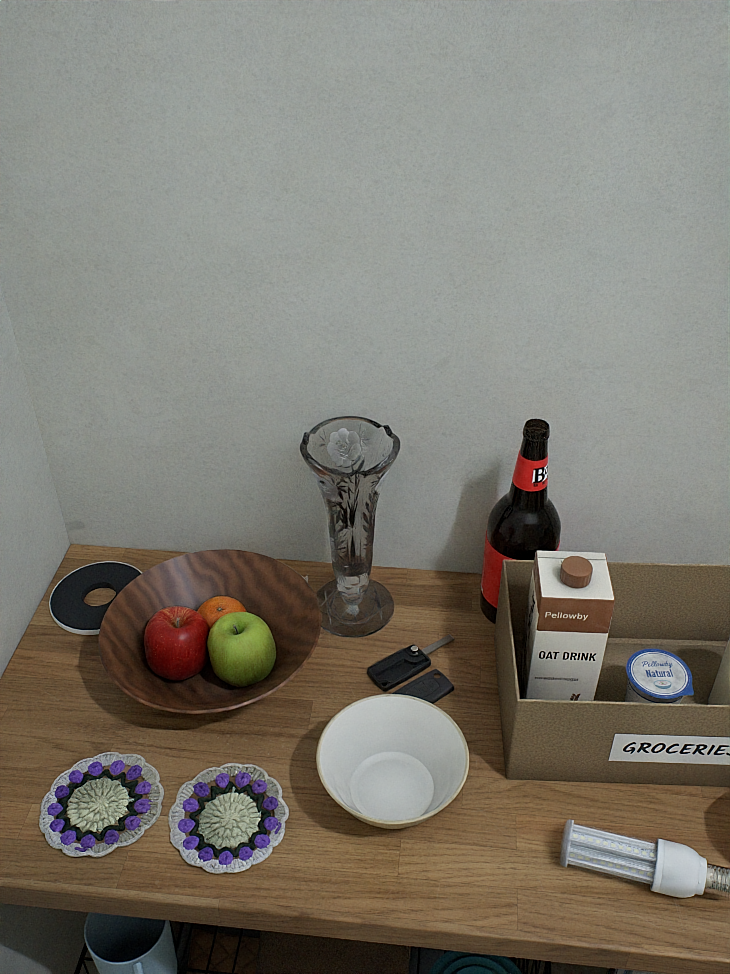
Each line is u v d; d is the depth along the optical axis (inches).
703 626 44.78
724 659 40.64
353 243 39.04
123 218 39.46
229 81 35.60
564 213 37.33
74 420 46.27
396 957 49.47
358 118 35.93
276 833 37.71
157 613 42.83
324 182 37.59
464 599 47.94
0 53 35.89
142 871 36.74
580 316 39.97
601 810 38.71
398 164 36.84
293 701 43.01
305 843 37.61
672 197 36.50
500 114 35.28
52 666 44.66
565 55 33.81
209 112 36.39
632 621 44.76
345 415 44.37
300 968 49.00
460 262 39.05
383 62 34.60
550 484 45.56
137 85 36.06
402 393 43.28
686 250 37.73
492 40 33.76
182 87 35.93
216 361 43.30
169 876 36.57
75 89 36.41
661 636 45.31
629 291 39.05
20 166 38.56
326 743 38.45
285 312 41.36
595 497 45.76
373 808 38.45
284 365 43.04
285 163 37.29
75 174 38.51
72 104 36.78
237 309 41.52
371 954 49.65
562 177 36.47
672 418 42.57
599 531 47.03
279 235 39.18
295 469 46.67
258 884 36.31
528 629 40.43
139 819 38.20
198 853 37.08
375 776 39.60
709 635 45.14
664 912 35.43
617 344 40.59
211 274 40.61
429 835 37.86
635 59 33.65
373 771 39.79
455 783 37.29
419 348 41.74
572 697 40.74
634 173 36.09
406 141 36.26
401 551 49.27
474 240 38.41
